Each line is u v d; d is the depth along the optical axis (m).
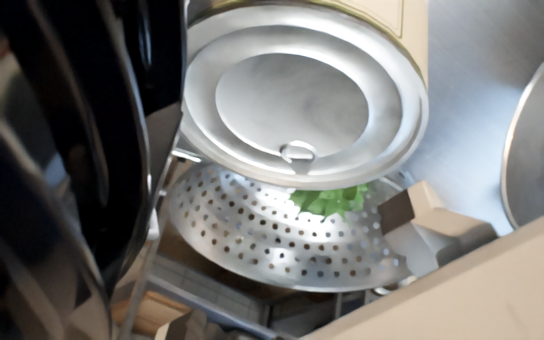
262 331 2.162
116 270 0.114
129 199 0.107
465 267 0.102
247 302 2.864
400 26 0.291
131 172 0.099
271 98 0.325
